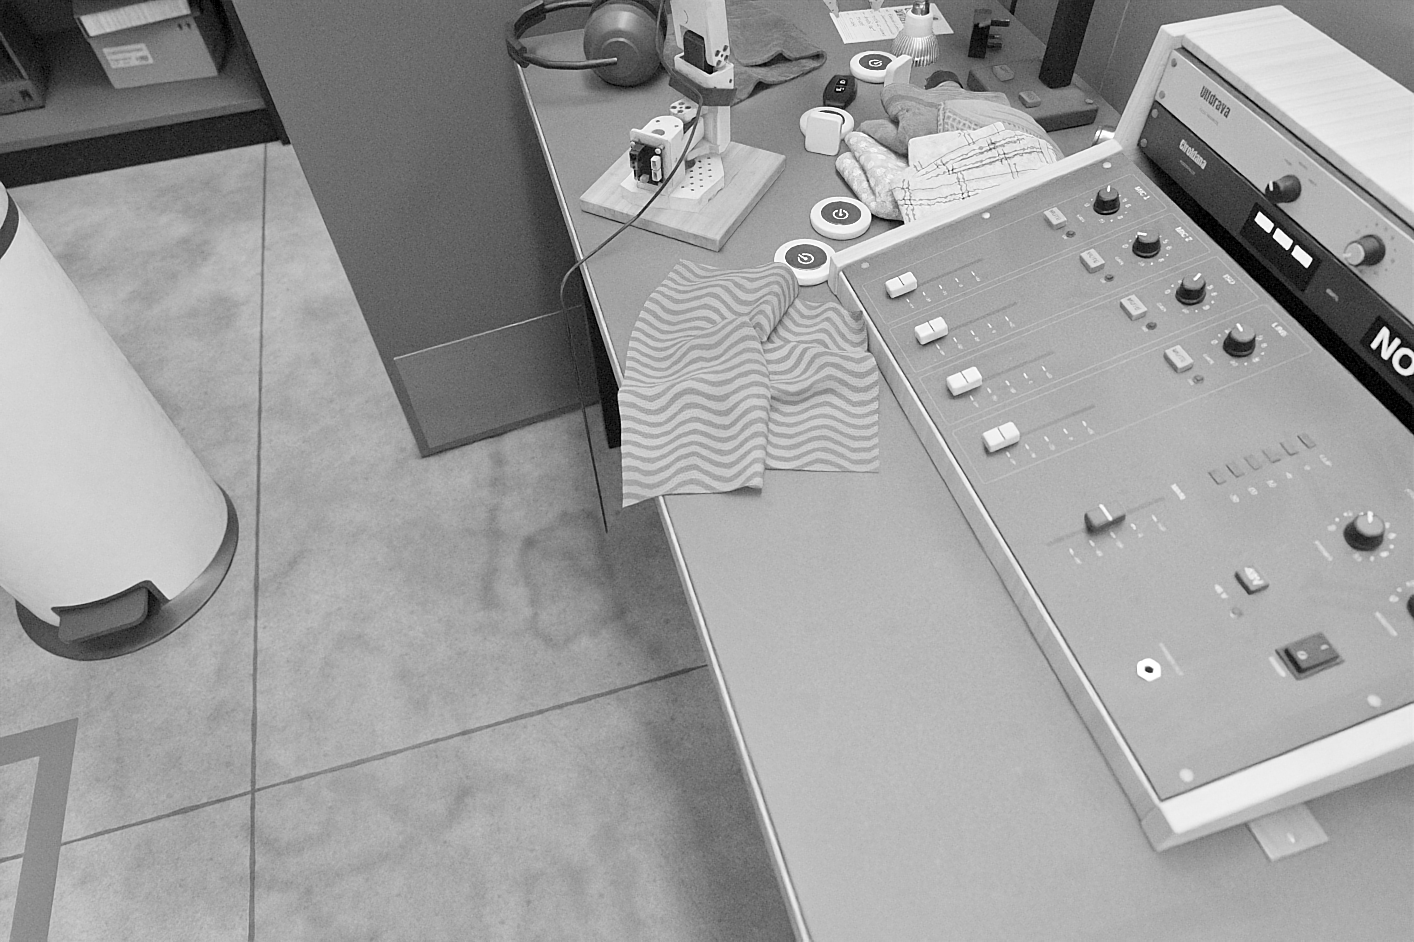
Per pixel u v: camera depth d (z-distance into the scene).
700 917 1.227
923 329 0.750
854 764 0.578
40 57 2.399
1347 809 0.553
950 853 0.543
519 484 1.695
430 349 1.551
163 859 1.291
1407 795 0.557
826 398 0.767
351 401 1.837
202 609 1.545
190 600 1.543
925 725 0.593
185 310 2.024
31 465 1.243
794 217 0.931
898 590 0.656
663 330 0.830
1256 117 0.687
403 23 1.165
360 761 1.373
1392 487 0.594
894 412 0.763
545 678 1.450
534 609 1.529
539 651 1.480
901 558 0.673
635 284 0.873
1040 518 0.646
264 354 1.929
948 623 0.639
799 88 1.087
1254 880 0.529
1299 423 0.635
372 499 1.682
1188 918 0.518
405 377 1.574
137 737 1.405
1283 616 0.567
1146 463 0.648
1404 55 0.721
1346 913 0.517
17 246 1.152
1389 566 0.567
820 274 0.858
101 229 2.219
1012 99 1.019
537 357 1.656
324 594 1.557
